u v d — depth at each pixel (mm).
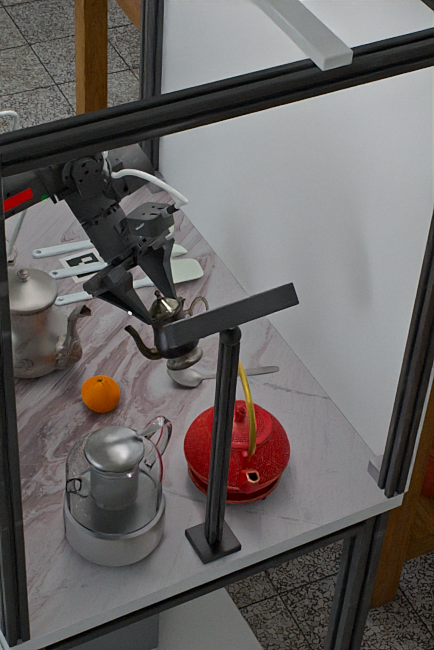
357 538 2115
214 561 1942
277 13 1482
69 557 1933
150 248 1849
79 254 2403
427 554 3102
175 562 1937
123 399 2159
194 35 2248
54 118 4239
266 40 2033
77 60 3811
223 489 1878
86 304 2312
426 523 2946
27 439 2088
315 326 2158
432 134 1716
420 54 1484
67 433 2101
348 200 1952
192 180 2424
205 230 2436
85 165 1726
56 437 2094
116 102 4319
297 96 1437
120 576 1915
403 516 2793
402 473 2017
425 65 1498
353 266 1994
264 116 2108
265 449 1973
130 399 2160
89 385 2114
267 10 1499
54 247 2402
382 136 1822
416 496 2765
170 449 2089
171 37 2330
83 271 2362
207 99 1384
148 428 1850
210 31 2191
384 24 1742
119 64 4475
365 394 2074
